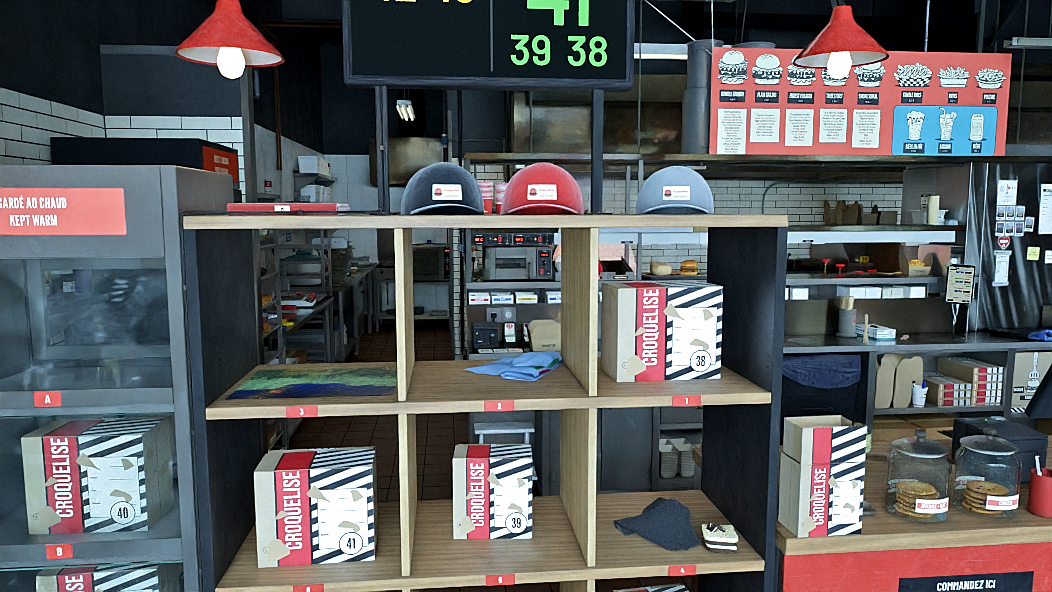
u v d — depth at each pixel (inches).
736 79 167.23
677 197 69.65
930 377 172.56
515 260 169.24
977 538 68.75
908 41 274.66
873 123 171.69
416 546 69.86
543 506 79.21
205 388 60.48
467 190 64.81
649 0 271.48
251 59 69.50
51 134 127.53
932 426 168.10
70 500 65.18
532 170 65.25
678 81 223.23
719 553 68.34
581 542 68.63
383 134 67.12
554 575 65.07
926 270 182.75
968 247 177.00
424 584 63.94
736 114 168.16
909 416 176.22
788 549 66.91
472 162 169.27
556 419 156.61
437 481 180.45
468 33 66.07
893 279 175.99
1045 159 176.35
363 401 62.34
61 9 131.41
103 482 65.20
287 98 319.54
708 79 169.45
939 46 210.88
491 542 70.67
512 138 235.17
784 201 285.50
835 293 175.51
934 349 163.36
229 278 67.57
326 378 70.70
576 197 66.13
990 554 69.35
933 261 183.58
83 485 65.11
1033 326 181.34
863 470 67.21
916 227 175.08
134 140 125.80
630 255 281.74
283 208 61.82
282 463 66.80
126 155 125.95
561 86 67.56
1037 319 181.23
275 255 179.01
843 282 174.79
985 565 69.43
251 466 74.20
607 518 76.12
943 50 209.22
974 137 174.60
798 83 168.80
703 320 69.79
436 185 63.87
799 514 66.84
